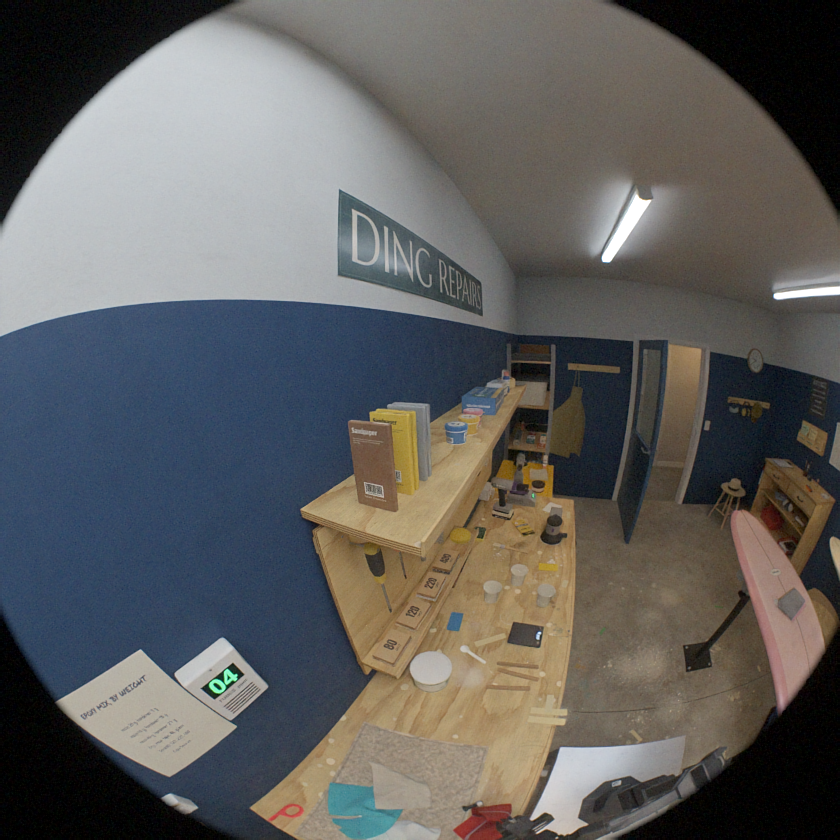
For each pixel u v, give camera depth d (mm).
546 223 1407
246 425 361
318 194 402
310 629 470
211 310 287
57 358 109
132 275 175
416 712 564
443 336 1019
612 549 2279
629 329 2596
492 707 561
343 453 570
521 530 1479
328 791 236
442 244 950
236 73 123
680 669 828
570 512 1602
